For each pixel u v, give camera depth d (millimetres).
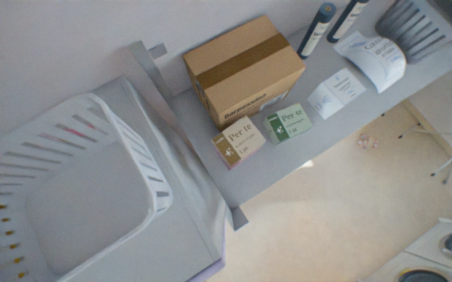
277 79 443
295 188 2119
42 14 264
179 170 421
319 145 569
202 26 433
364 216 2047
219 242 393
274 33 473
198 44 475
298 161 558
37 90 354
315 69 630
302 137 576
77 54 337
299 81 620
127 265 335
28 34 275
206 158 562
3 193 365
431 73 625
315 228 2021
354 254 1961
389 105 599
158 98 580
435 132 2040
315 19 502
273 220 2041
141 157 290
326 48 649
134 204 356
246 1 439
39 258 328
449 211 2055
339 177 2145
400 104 2351
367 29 667
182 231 348
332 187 2120
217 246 354
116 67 403
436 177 2140
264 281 1907
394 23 667
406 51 611
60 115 265
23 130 253
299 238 1998
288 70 448
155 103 594
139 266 335
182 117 592
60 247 339
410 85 615
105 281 330
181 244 343
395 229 2015
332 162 2185
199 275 335
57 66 336
